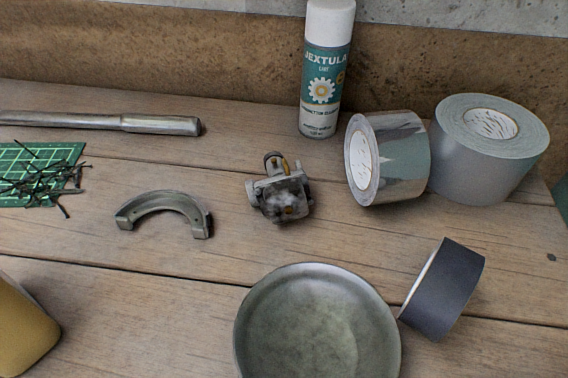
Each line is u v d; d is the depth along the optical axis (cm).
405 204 48.9
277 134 58.2
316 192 49.9
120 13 56.2
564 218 67.5
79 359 34.6
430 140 48.7
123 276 40.6
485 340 36.8
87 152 54.2
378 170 40.2
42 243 43.2
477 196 47.5
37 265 41.2
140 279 40.4
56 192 48.0
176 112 61.5
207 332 36.6
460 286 30.4
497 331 37.4
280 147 56.1
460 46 53.2
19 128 57.6
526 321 38.5
